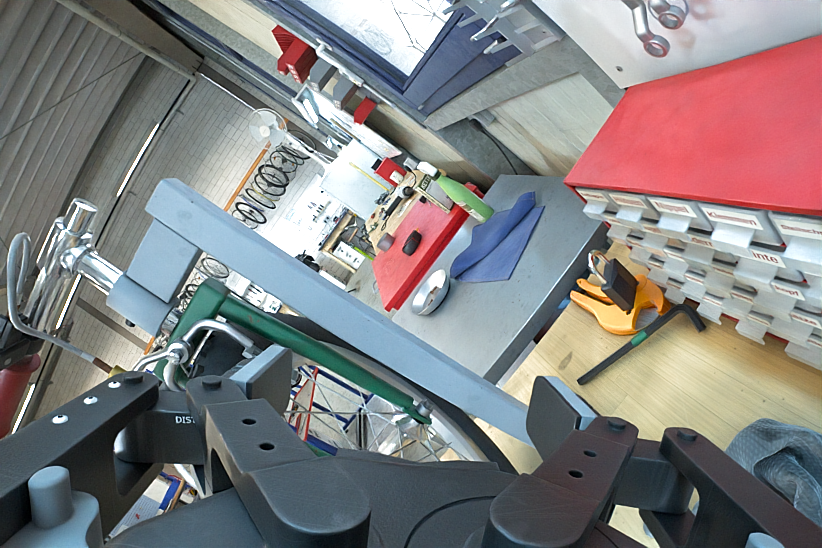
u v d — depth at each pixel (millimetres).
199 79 6981
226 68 6408
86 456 56
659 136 301
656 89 342
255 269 299
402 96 1355
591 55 427
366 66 1297
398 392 358
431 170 1099
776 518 52
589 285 600
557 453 65
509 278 853
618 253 609
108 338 8002
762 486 61
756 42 252
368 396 3357
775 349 312
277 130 3622
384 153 3127
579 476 59
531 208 937
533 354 654
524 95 1033
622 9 322
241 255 294
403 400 358
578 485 55
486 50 668
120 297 281
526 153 1474
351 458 69
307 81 3122
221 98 7167
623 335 507
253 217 7365
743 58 250
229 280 8153
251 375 101
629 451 76
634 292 497
